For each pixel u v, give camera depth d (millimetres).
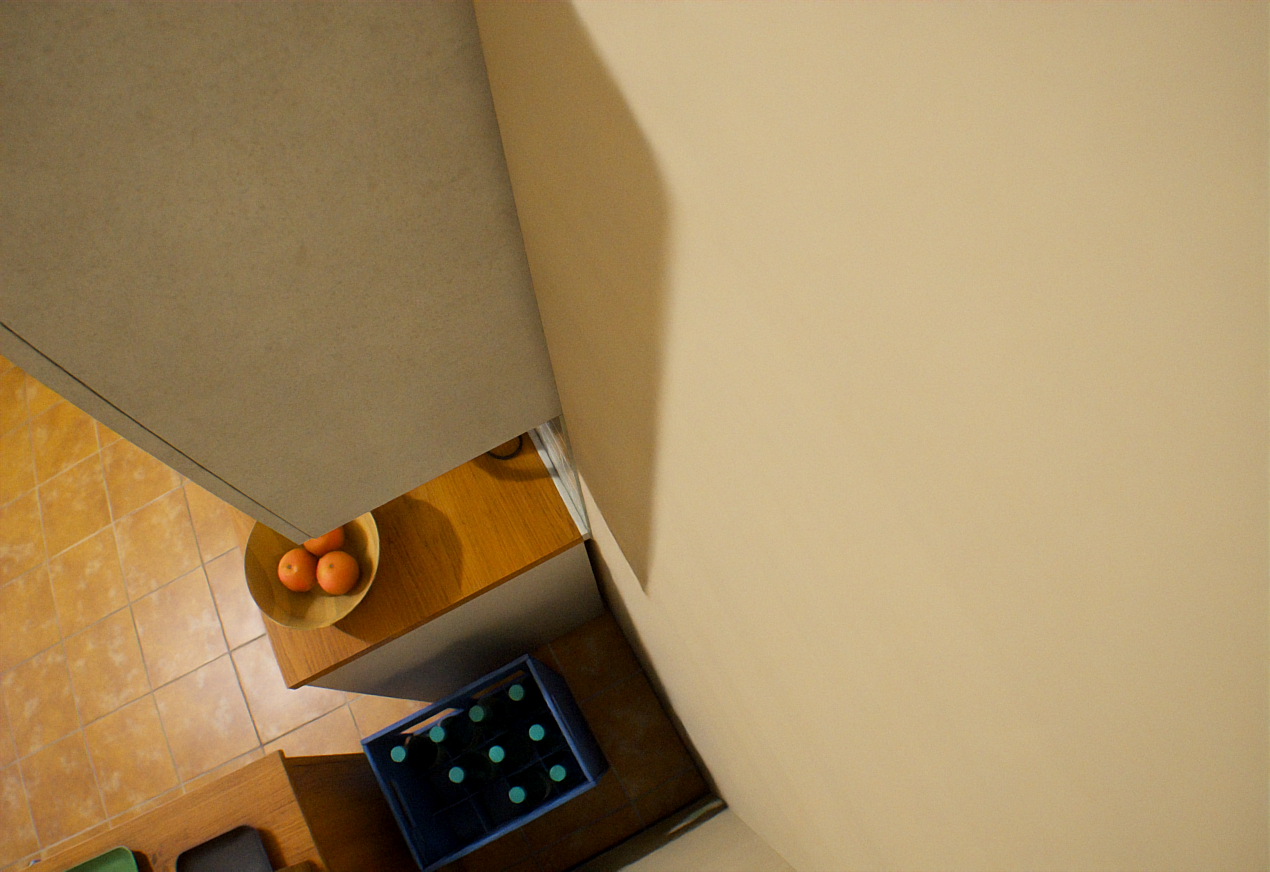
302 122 328
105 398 398
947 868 258
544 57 262
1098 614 116
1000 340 112
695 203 201
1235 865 99
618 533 834
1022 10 77
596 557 1492
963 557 153
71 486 2183
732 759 872
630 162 233
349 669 1216
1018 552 132
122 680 1929
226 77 284
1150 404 87
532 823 1827
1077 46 73
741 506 303
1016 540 131
